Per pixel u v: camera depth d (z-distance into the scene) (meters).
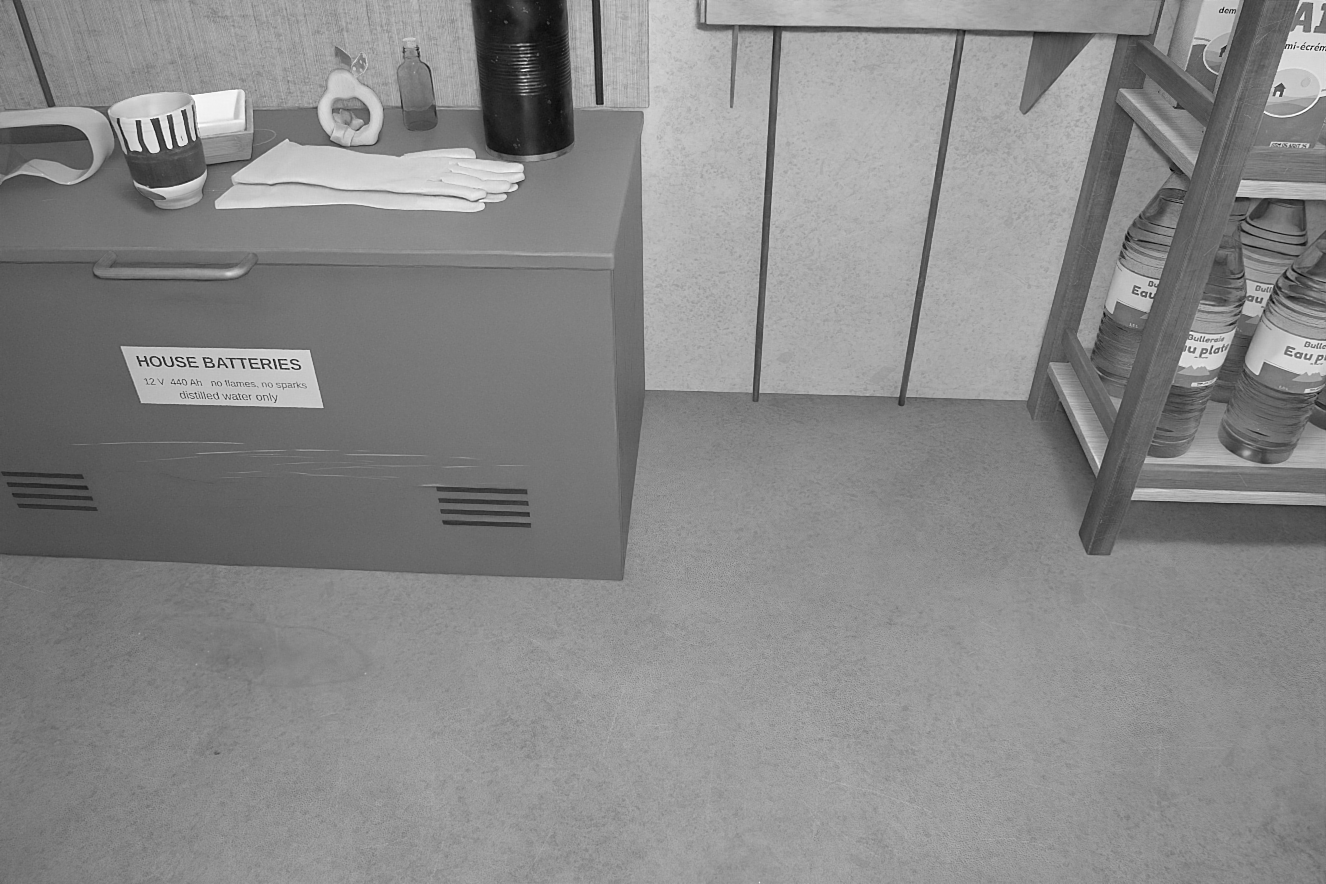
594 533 1.122
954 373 1.435
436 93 1.224
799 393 1.472
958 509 1.263
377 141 1.143
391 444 1.063
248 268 0.911
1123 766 0.956
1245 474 1.114
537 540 1.133
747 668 1.060
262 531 1.151
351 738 0.991
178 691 1.037
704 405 1.450
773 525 1.242
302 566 1.182
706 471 1.328
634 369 1.246
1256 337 1.120
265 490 1.113
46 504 1.147
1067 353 1.302
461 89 1.220
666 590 1.153
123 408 1.055
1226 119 0.879
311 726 1.002
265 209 0.994
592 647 1.085
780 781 0.949
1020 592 1.145
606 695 1.033
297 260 0.928
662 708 1.019
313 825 0.913
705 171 1.277
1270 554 1.190
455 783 0.949
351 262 0.927
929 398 1.461
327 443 1.067
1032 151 1.235
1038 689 1.033
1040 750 0.973
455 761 0.969
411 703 1.026
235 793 0.939
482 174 1.029
